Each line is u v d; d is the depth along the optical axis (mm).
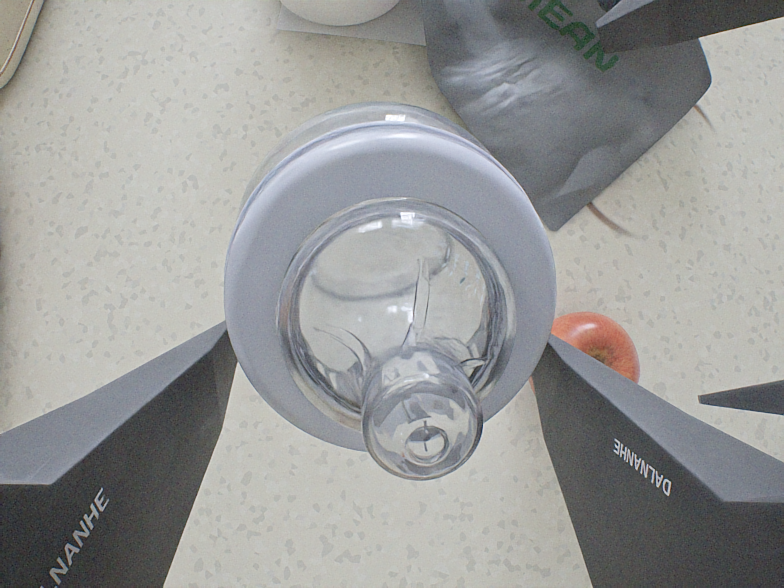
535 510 311
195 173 349
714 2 101
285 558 300
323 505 308
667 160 365
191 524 302
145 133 354
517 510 311
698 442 65
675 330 338
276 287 89
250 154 353
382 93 367
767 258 352
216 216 343
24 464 55
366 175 85
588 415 83
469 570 302
